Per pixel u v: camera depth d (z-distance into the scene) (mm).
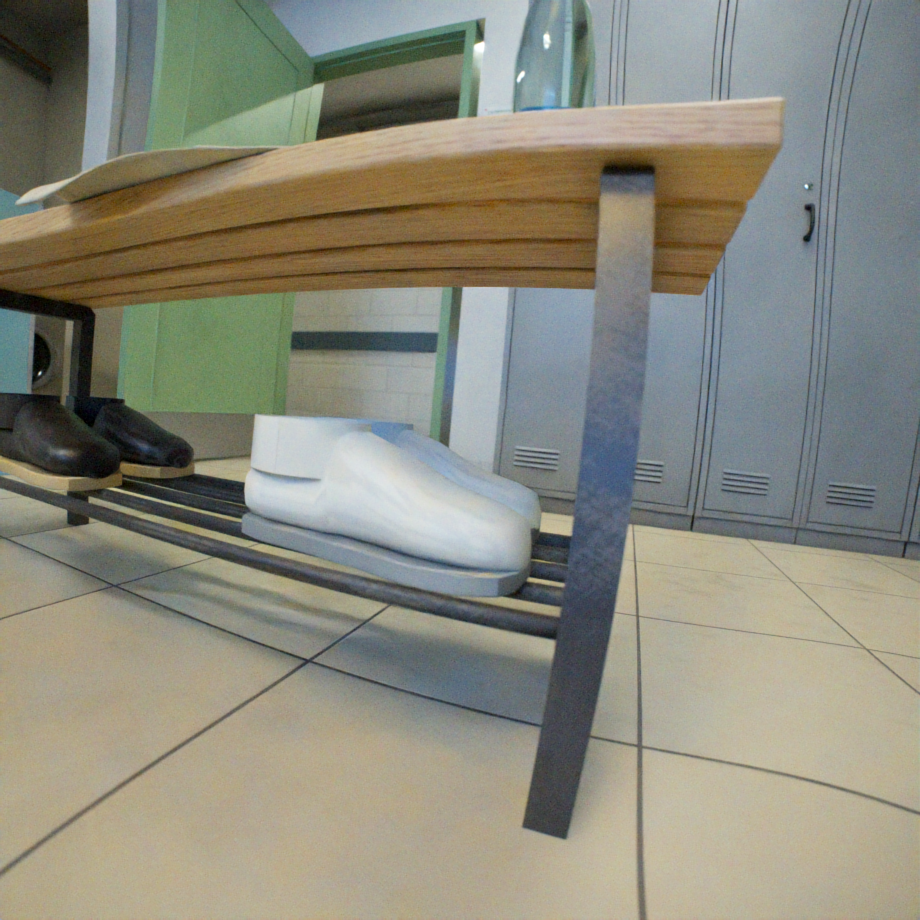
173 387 1744
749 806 307
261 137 1947
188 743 335
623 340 256
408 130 282
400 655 530
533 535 474
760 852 269
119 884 221
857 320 1137
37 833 242
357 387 3939
